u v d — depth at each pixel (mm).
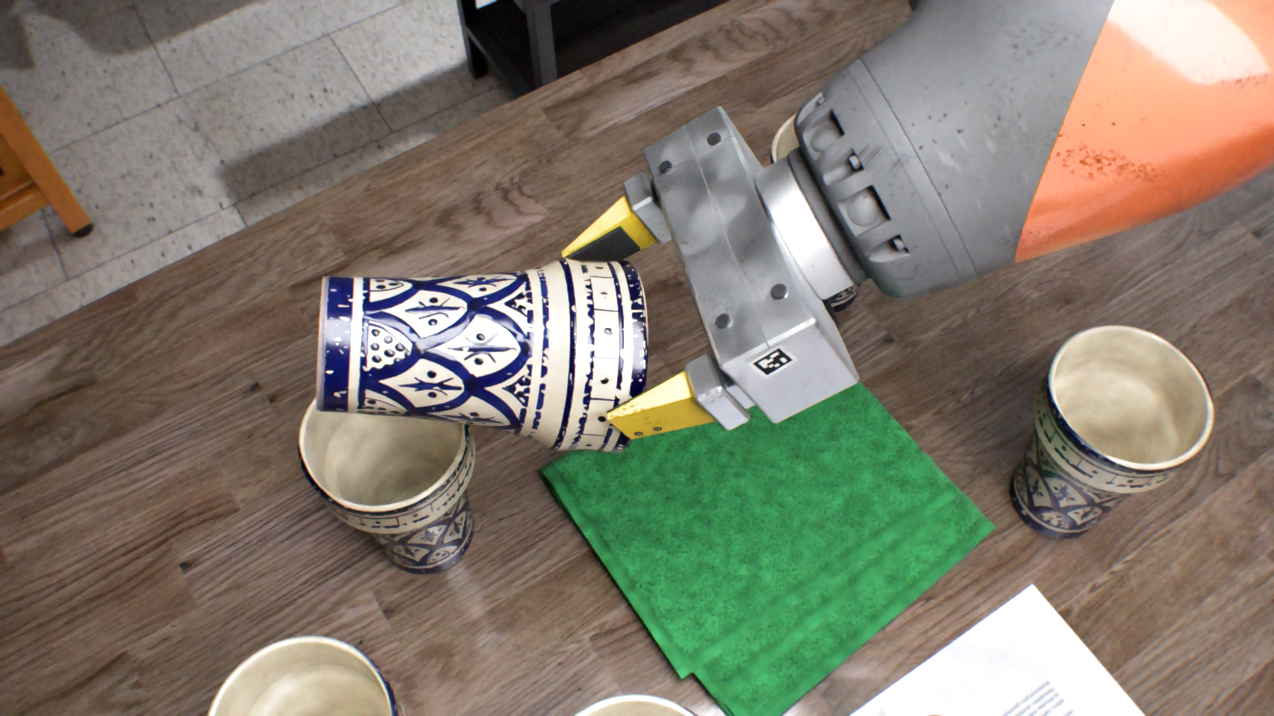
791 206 446
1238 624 654
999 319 771
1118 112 386
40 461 718
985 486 704
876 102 420
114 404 740
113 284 1841
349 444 624
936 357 755
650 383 746
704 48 911
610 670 645
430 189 835
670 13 1968
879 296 781
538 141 859
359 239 811
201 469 715
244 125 2026
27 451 722
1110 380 639
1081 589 668
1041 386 613
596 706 503
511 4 1984
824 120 437
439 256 803
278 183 1952
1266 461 711
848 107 427
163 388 747
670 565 662
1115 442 663
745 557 664
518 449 721
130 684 641
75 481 710
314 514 698
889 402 737
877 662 646
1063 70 388
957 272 438
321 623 661
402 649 652
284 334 769
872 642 652
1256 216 817
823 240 444
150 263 1863
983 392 740
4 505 701
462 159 851
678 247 466
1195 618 657
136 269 1857
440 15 2173
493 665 647
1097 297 780
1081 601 664
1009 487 704
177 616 663
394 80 2081
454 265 798
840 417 713
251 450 722
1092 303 777
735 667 633
